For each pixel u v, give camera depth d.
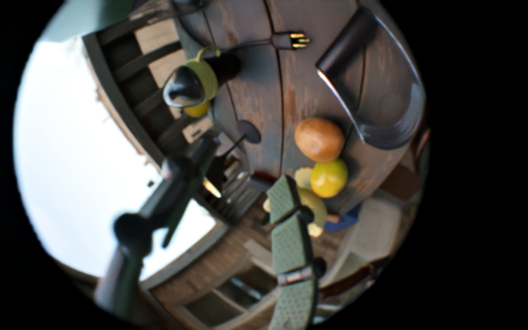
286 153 0.295
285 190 0.086
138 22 0.211
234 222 1.127
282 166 0.338
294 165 0.298
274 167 0.370
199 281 0.753
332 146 0.132
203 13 0.181
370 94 0.087
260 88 0.234
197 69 0.167
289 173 0.333
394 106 0.057
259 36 0.160
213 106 0.394
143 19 0.215
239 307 0.494
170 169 0.058
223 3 0.143
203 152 0.079
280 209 0.080
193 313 0.468
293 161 0.293
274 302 0.420
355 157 0.152
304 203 0.188
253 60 0.201
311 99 0.172
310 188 0.253
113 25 0.182
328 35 0.089
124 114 0.273
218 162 0.285
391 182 0.438
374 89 0.078
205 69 0.172
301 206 0.070
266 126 0.291
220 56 0.200
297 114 0.210
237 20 0.159
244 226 1.148
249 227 1.128
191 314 0.422
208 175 0.243
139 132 0.318
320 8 0.068
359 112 0.115
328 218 0.259
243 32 0.171
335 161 0.164
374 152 0.113
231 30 0.181
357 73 0.089
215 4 0.151
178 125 0.433
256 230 1.082
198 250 0.970
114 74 0.237
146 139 0.339
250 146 0.393
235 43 0.198
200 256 0.953
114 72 0.235
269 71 0.196
